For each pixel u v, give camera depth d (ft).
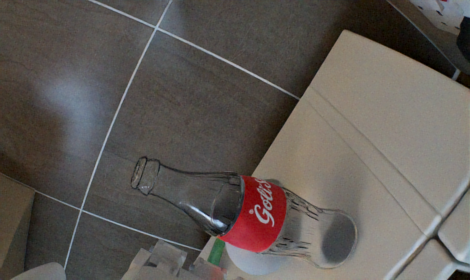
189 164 1.619
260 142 1.633
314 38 1.437
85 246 1.746
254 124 1.583
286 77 1.503
